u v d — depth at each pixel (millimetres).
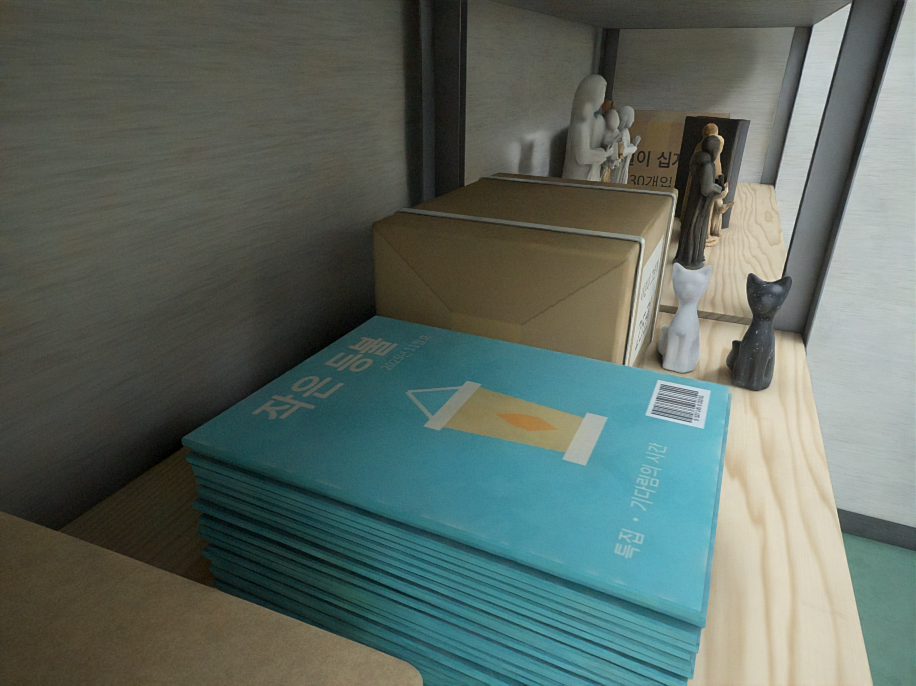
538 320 488
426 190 843
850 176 652
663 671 244
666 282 912
